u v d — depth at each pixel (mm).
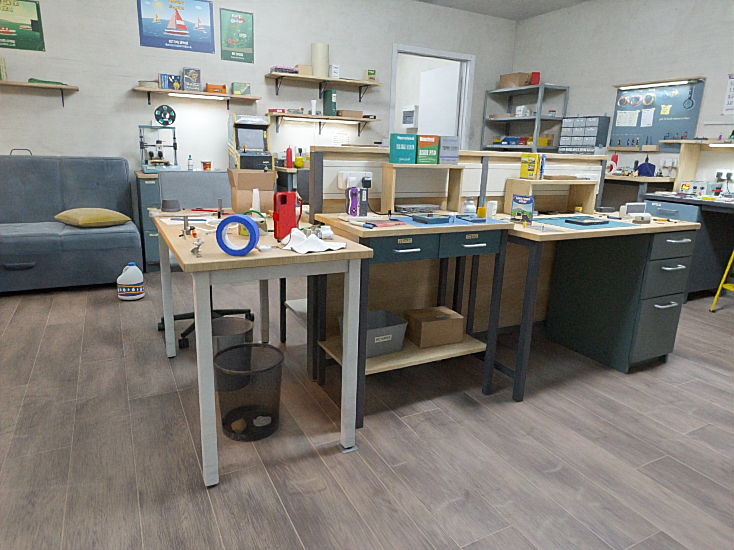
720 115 3892
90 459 1652
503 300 2711
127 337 2682
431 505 1493
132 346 2568
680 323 3222
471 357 2577
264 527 1385
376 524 1410
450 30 5300
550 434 1894
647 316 2380
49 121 3846
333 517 1431
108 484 1536
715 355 2714
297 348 2615
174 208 2243
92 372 2267
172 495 1498
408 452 1750
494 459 1727
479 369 2438
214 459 1513
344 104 4938
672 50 4175
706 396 2241
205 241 1603
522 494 1555
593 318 2578
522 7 5142
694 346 2834
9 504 1438
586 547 1354
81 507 1436
